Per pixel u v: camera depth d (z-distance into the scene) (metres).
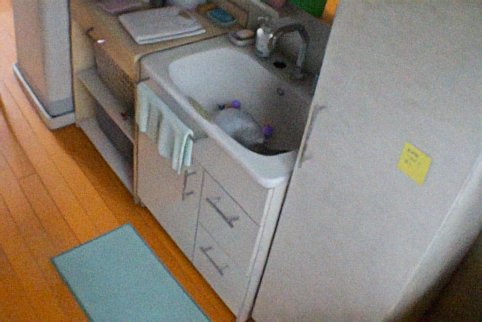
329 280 1.548
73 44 2.481
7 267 2.093
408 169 1.173
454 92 1.011
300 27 1.766
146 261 2.221
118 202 2.457
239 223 1.742
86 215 2.371
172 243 2.322
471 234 1.489
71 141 2.725
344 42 1.209
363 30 1.151
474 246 1.612
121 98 2.413
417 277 1.330
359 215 1.357
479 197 1.246
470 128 1.006
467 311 1.708
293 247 1.644
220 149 1.688
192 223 2.027
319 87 1.326
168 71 1.904
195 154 1.831
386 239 1.302
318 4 1.591
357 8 1.142
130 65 2.006
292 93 1.895
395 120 1.162
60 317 1.964
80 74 2.574
